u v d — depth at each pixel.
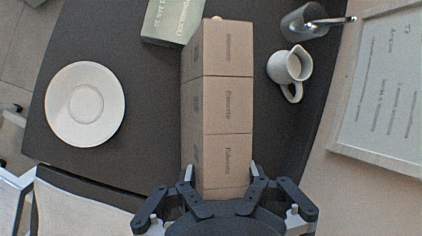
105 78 0.371
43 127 0.366
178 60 0.409
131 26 0.386
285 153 0.467
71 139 0.364
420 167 0.193
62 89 0.359
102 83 0.374
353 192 0.295
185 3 0.354
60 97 0.360
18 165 1.133
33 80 1.122
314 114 0.414
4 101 1.087
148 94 0.403
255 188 0.186
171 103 0.413
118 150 0.399
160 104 0.409
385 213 0.233
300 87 0.379
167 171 0.421
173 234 0.149
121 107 0.377
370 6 0.347
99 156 0.393
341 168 0.333
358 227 0.263
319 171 0.379
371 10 0.320
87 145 0.369
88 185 0.392
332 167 0.352
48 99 0.349
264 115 0.451
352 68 0.344
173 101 0.413
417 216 0.190
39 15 1.093
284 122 0.462
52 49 0.359
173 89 0.411
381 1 0.322
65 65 0.367
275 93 0.453
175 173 0.424
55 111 0.357
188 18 0.357
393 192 0.233
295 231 0.154
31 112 0.359
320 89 0.417
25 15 1.072
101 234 0.399
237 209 0.158
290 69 0.405
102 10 0.372
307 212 0.155
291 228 0.152
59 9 1.118
